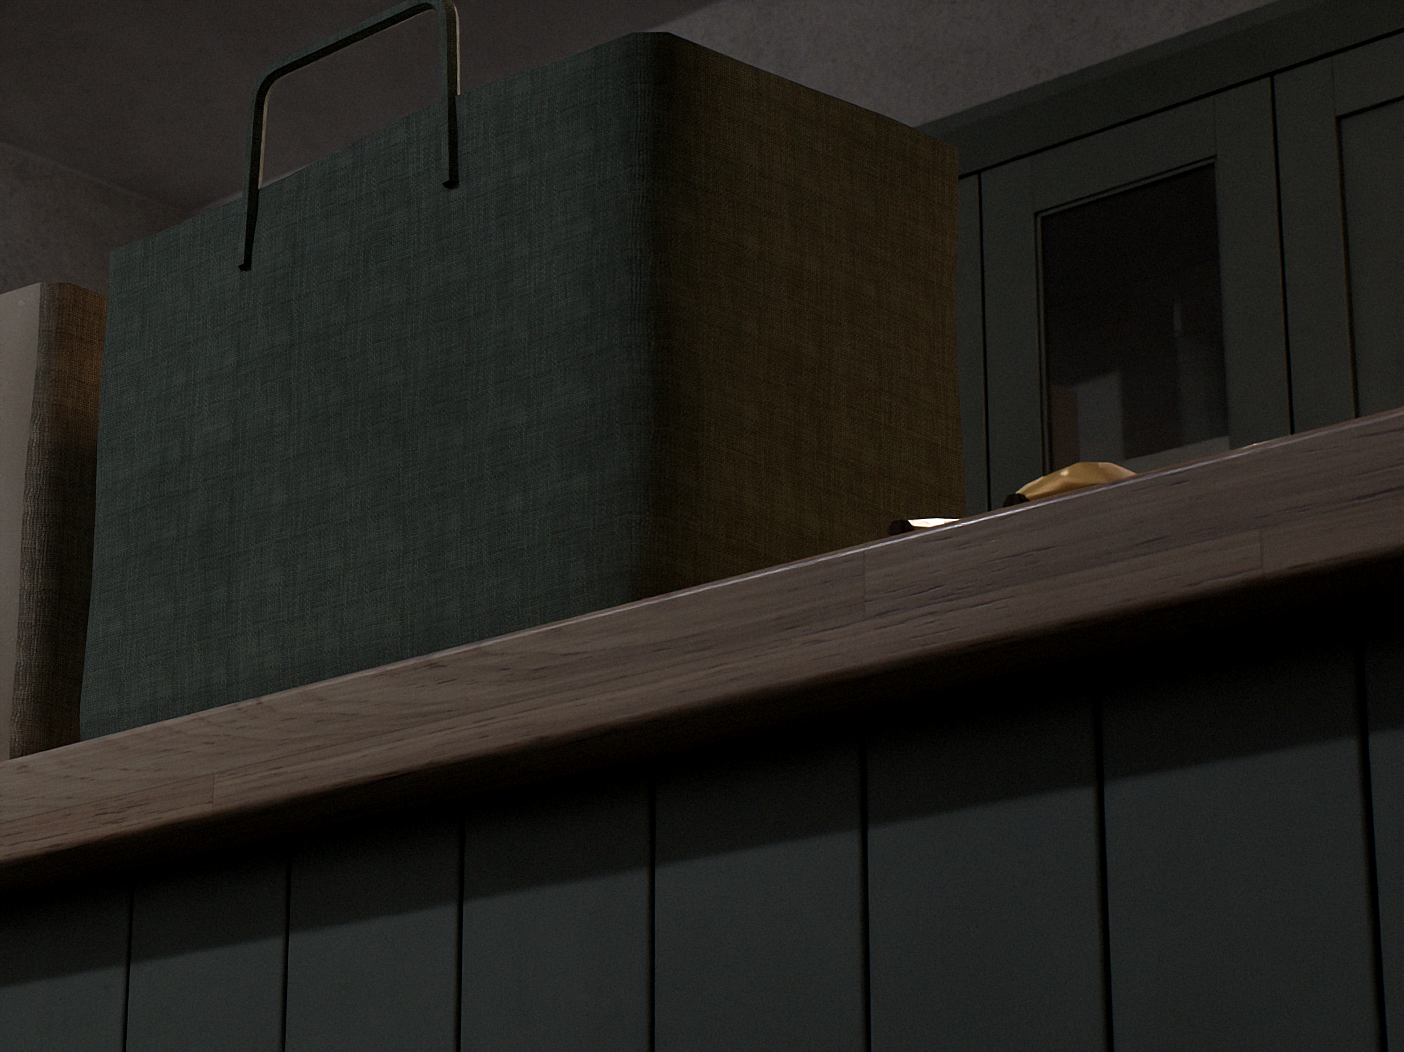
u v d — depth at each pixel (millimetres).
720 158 1460
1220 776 1179
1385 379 3593
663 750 1347
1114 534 1183
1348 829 1140
